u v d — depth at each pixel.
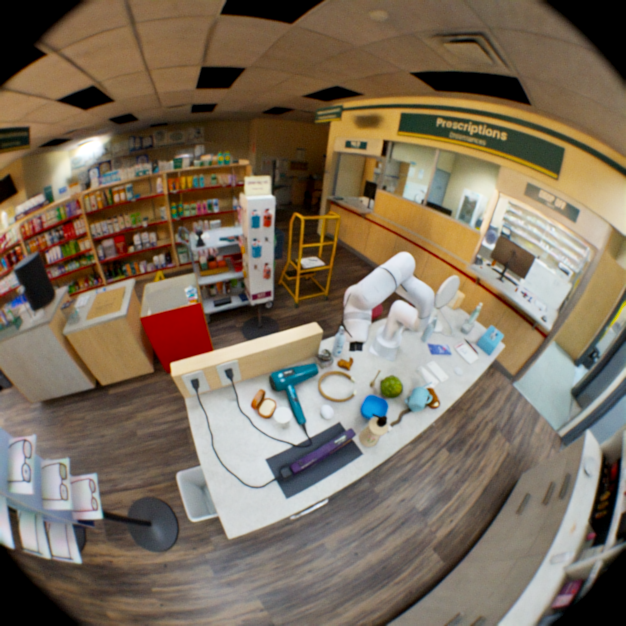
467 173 5.219
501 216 4.785
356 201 4.201
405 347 1.116
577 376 2.173
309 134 6.180
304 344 0.916
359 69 1.536
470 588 0.400
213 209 3.066
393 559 0.861
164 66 1.107
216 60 1.288
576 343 2.442
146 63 0.904
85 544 0.457
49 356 0.994
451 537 0.926
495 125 1.344
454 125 1.738
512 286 2.087
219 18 0.572
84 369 1.295
